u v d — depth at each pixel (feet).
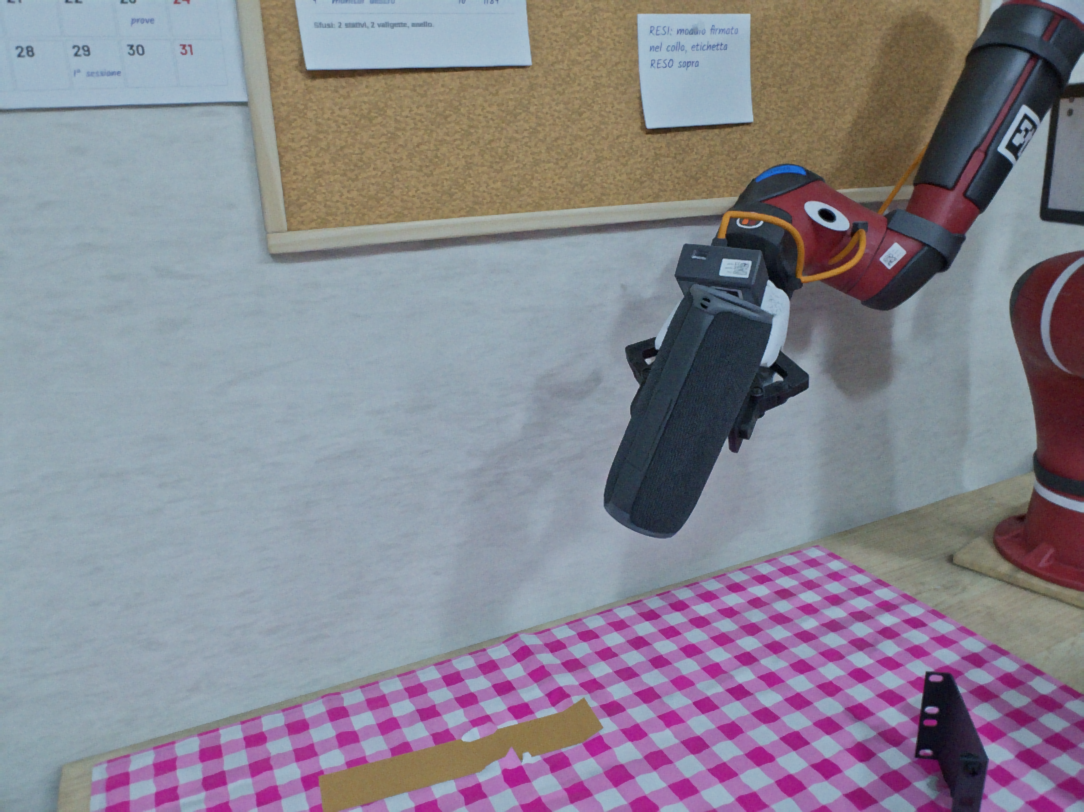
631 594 3.252
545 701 2.586
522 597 3.024
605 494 2.130
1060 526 3.077
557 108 2.572
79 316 2.166
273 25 2.162
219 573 2.505
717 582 3.249
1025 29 2.411
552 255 2.734
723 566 3.436
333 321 2.469
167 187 2.183
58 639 2.342
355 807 2.184
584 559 3.106
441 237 2.493
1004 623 2.874
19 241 2.062
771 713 2.480
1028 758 2.232
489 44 2.418
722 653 2.790
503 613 3.005
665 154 2.782
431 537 2.797
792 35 2.888
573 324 2.834
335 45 2.226
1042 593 3.035
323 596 2.676
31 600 2.284
